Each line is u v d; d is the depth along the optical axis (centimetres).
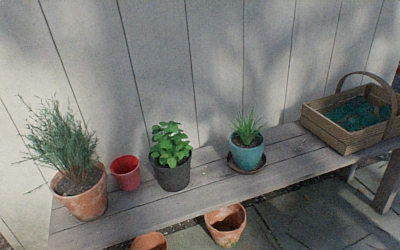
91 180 89.0
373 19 122.0
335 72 131.1
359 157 104.5
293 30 112.4
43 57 88.8
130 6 89.0
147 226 88.4
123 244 138.8
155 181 104.3
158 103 110.2
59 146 75.0
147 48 97.6
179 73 106.4
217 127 125.9
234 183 99.7
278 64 118.5
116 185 104.6
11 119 95.9
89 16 86.9
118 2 87.4
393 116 102.0
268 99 126.8
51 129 76.0
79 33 88.4
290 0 105.1
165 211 92.6
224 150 115.1
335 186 155.3
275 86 124.2
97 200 87.7
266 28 108.0
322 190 153.9
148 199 97.5
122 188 101.2
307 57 121.4
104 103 103.2
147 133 116.2
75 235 88.3
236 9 100.4
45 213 120.7
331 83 133.9
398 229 130.9
